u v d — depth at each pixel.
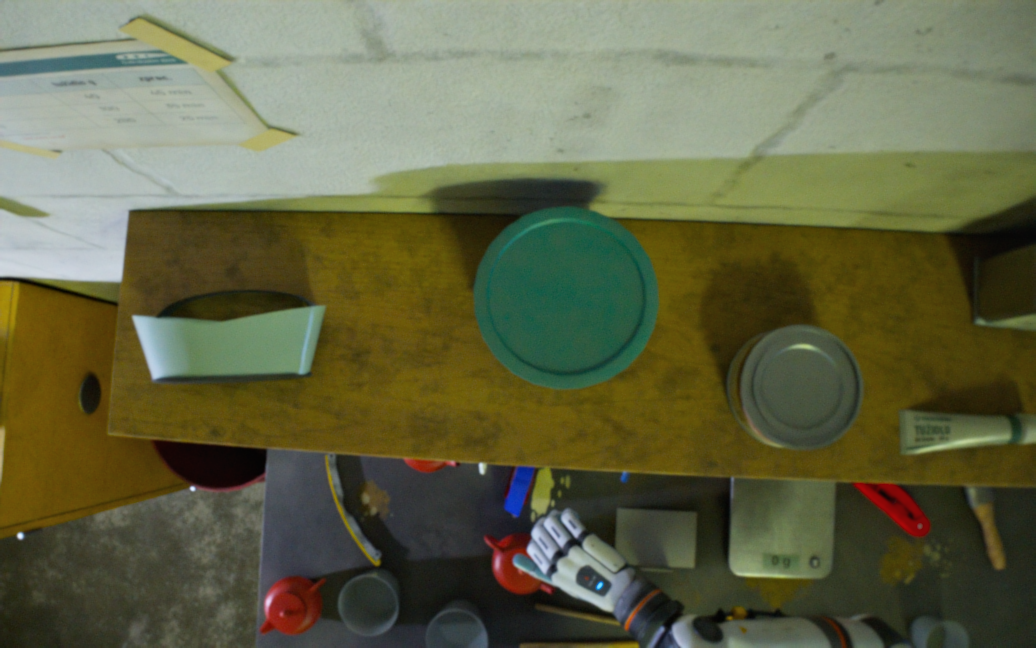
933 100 0.330
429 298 0.625
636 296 0.485
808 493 1.064
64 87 0.386
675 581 1.097
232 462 1.870
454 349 0.617
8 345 1.179
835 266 0.577
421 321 0.624
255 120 0.430
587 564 0.803
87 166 0.543
